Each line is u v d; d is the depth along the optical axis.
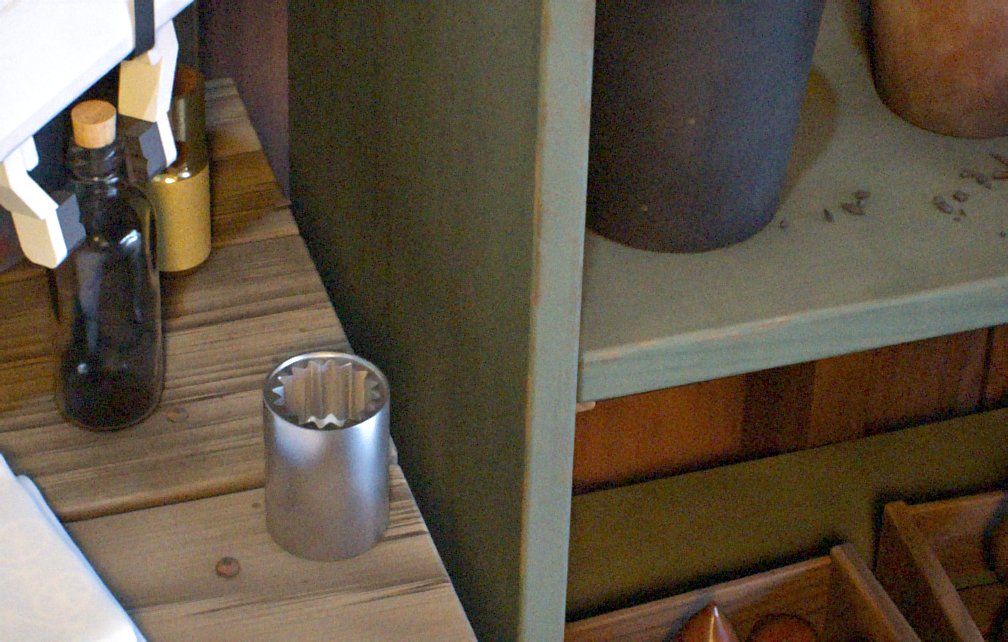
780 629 1.158
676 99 0.840
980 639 1.130
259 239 0.924
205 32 1.220
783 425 1.395
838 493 1.323
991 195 0.923
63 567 0.730
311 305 0.884
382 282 1.005
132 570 0.761
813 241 0.890
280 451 0.754
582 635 1.139
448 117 0.875
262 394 0.759
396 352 0.996
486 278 0.853
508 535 0.867
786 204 0.911
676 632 1.163
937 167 0.938
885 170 0.935
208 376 0.846
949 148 0.951
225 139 0.981
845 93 0.984
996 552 1.164
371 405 0.758
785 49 0.844
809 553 1.280
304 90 1.106
